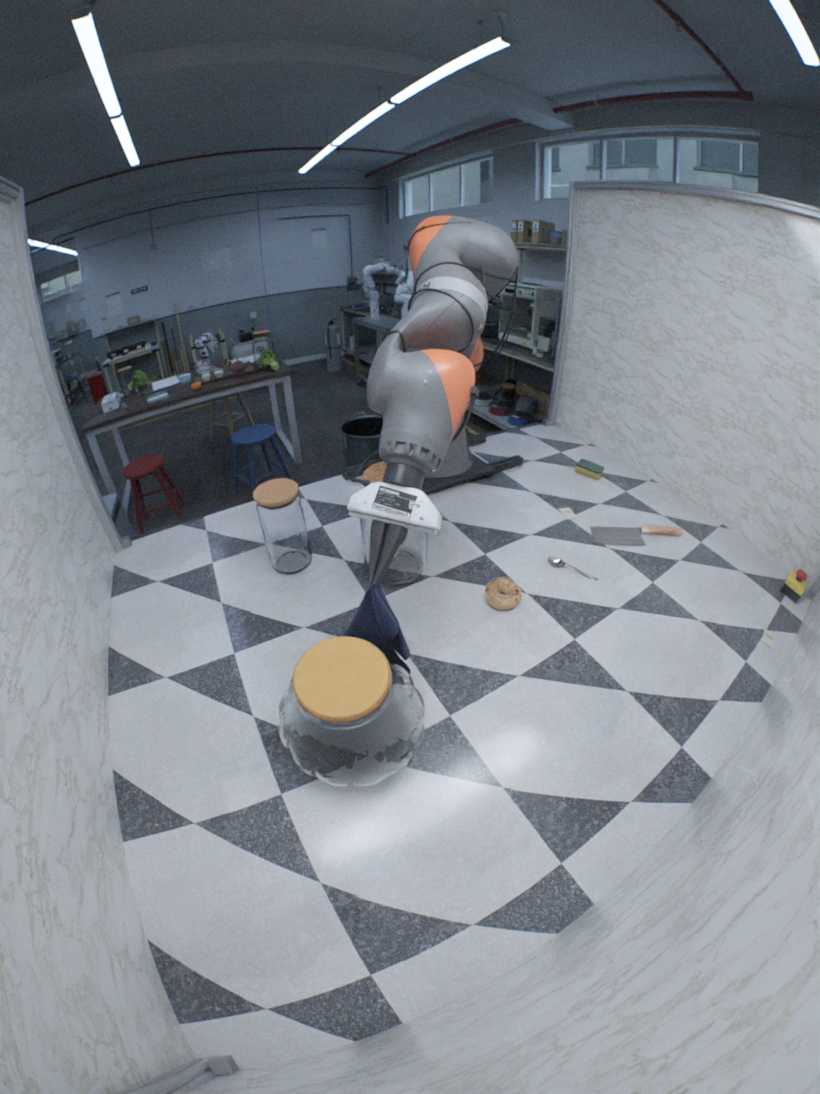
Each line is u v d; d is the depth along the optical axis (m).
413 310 0.592
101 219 3.109
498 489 1.254
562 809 0.510
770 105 0.680
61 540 0.672
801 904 0.077
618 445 1.417
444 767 0.587
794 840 0.137
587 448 1.505
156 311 4.210
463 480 1.277
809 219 0.458
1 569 0.416
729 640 0.730
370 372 0.579
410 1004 0.282
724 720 0.579
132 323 3.961
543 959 0.284
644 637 0.770
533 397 3.273
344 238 4.818
